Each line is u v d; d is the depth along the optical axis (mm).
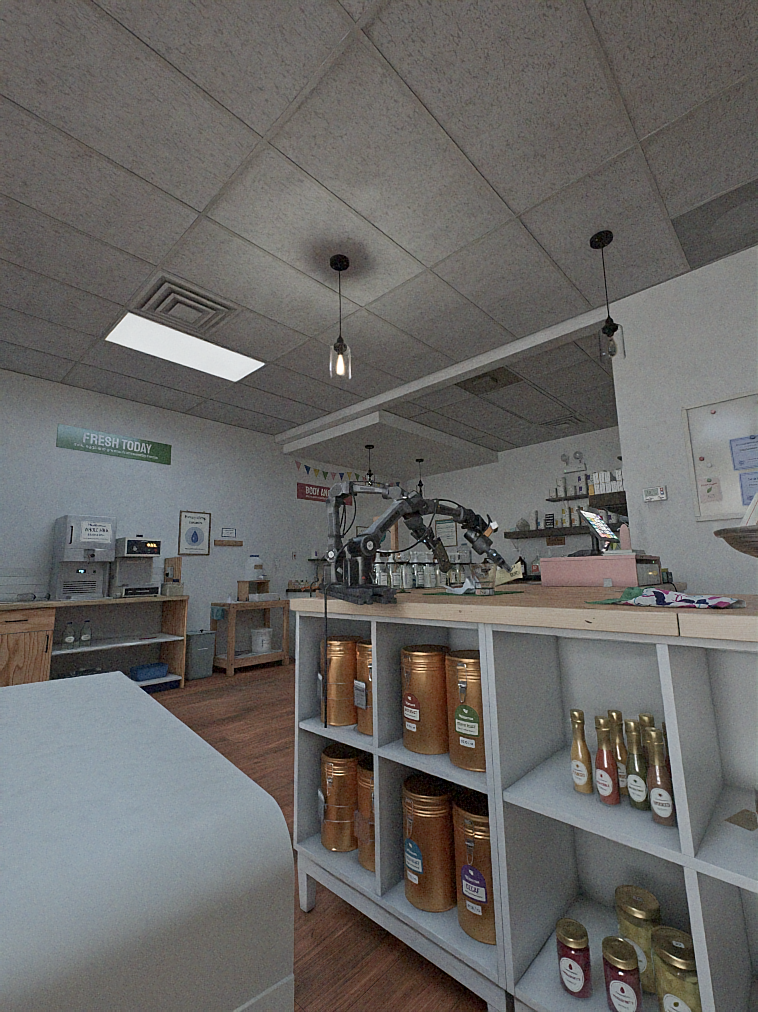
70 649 3926
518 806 1084
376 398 5014
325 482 6968
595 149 2169
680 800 817
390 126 2032
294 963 1288
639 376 3206
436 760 1218
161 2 1598
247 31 1681
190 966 310
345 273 2999
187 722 3424
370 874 1345
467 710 1171
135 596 4679
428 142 2110
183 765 472
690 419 2961
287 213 2500
